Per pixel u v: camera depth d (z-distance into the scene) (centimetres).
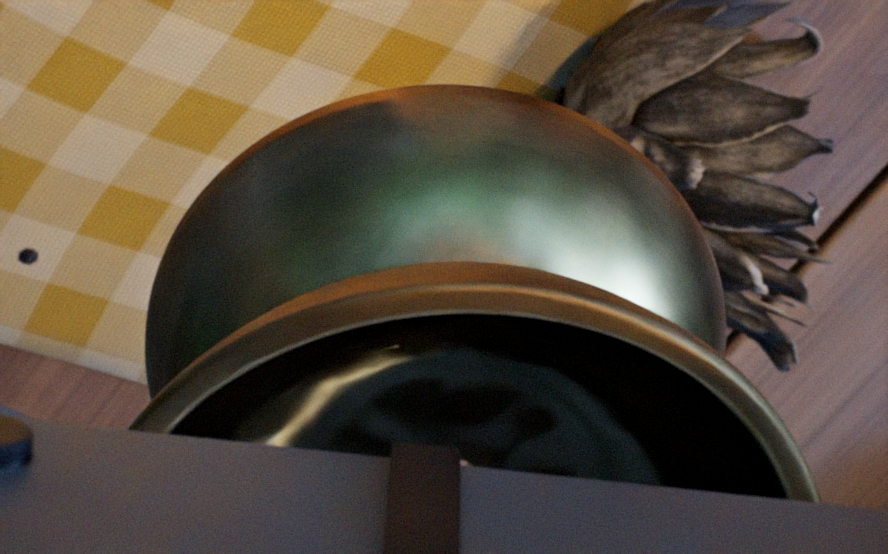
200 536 13.6
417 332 18.6
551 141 19.9
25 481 14.1
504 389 19.2
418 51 57.3
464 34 57.3
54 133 56.5
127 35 55.3
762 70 52.3
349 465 15.0
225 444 15.1
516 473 15.2
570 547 14.1
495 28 57.4
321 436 19.3
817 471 70.0
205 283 20.0
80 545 13.3
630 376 18.7
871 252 64.9
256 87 57.0
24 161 56.8
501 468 19.6
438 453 15.1
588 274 19.5
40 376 61.2
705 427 18.5
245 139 57.9
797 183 62.7
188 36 55.6
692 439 18.8
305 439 19.3
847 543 14.7
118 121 56.7
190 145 57.6
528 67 58.3
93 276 59.5
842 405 68.4
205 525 13.8
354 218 19.4
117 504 13.9
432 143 19.6
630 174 20.2
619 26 55.4
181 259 20.3
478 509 14.5
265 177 19.9
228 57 56.3
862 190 64.0
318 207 19.5
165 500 14.1
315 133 19.9
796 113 51.1
